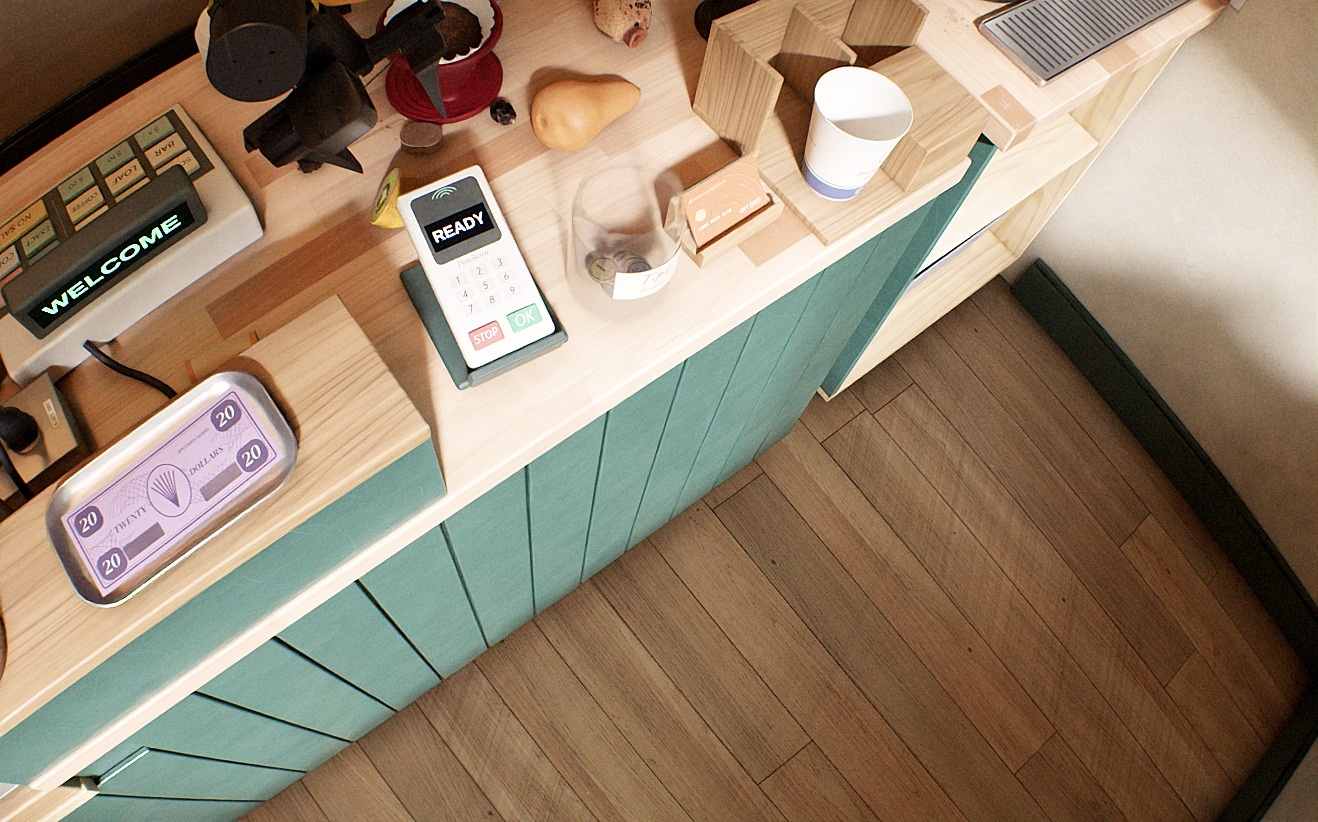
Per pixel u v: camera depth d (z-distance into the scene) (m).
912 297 1.831
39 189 0.805
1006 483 1.836
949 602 1.728
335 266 0.810
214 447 0.571
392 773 1.490
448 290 0.741
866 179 0.857
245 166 0.840
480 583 1.091
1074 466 1.872
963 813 1.576
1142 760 1.646
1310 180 1.231
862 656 1.670
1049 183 1.703
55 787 0.634
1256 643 1.769
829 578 1.718
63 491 0.540
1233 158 1.344
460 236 0.745
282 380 0.601
